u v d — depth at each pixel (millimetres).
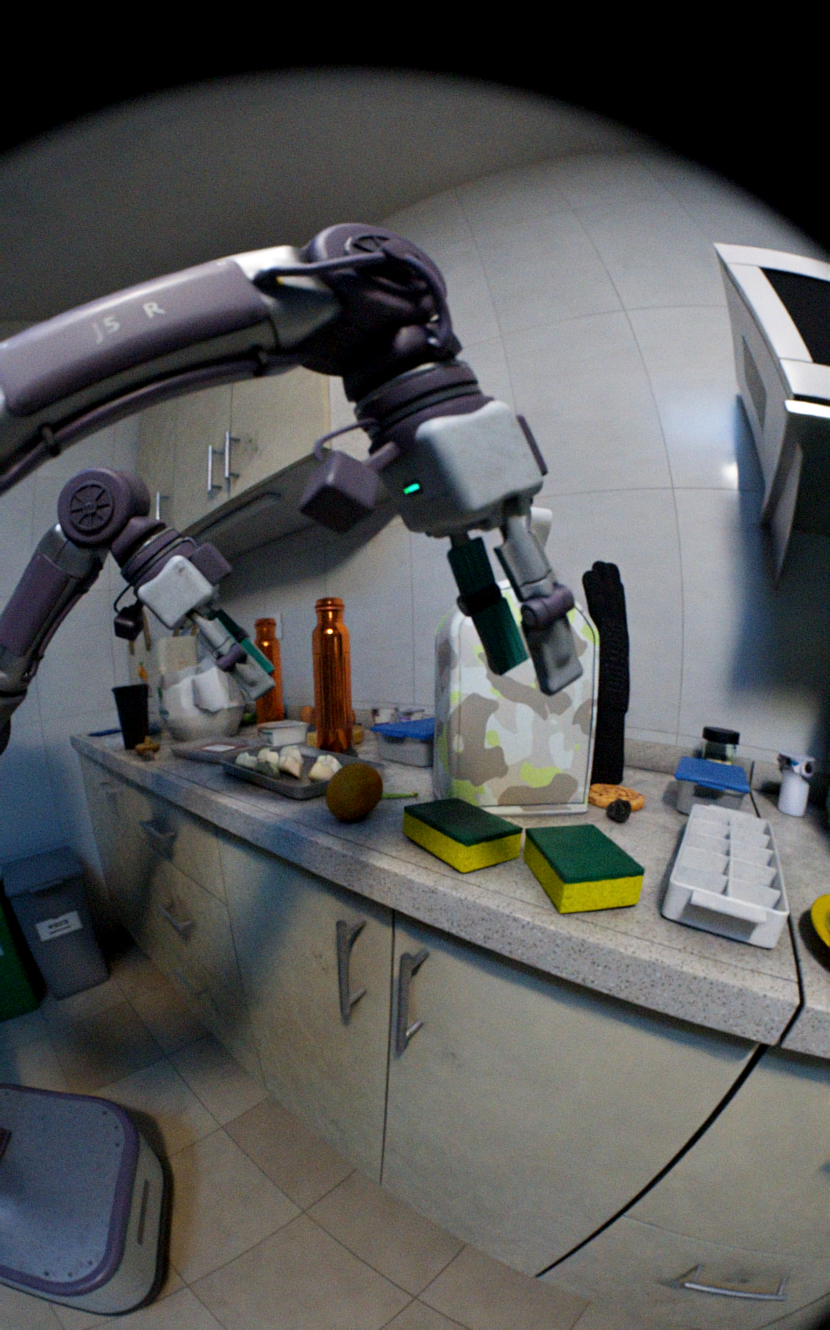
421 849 410
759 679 494
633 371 445
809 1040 133
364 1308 392
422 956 387
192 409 914
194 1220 566
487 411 135
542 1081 322
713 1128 196
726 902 214
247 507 910
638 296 335
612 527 610
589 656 423
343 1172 710
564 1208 313
